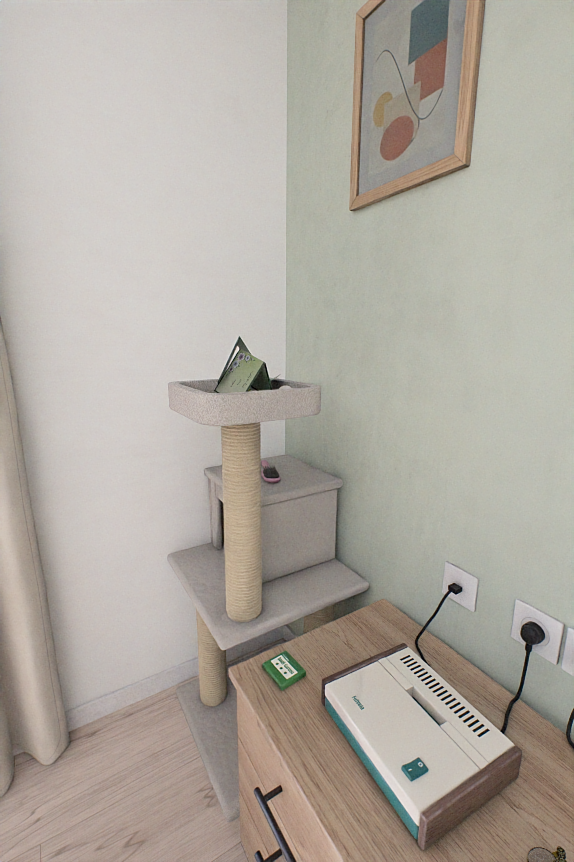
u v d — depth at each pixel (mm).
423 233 863
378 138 926
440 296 844
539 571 731
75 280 1029
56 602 1152
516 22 665
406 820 549
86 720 1252
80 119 972
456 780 564
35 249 974
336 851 531
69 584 1161
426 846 525
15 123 911
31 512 999
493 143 718
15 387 1005
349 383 1123
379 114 915
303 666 829
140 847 953
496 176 720
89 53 957
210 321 1233
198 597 1032
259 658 849
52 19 911
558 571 703
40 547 1103
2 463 908
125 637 1281
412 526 981
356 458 1132
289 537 1104
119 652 1280
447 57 762
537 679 756
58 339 1033
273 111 1213
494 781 579
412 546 988
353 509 1168
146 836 974
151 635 1327
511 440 749
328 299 1161
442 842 540
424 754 599
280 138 1240
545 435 697
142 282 1112
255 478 881
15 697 1098
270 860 708
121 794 1063
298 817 646
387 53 878
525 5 651
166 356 1183
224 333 1263
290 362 1372
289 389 811
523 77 665
